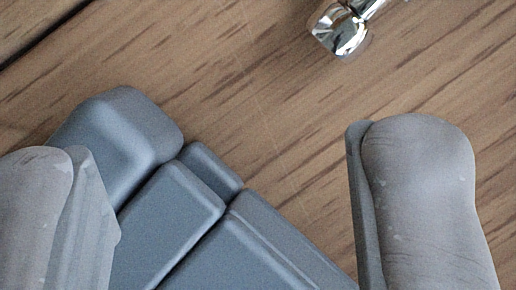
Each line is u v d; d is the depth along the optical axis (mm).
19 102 224
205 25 216
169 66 218
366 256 99
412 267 96
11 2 220
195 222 190
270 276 189
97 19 218
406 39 211
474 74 210
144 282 193
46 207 108
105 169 190
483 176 213
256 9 214
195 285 192
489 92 210
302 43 214
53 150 114
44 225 107
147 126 197
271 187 219
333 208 218
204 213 189
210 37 216
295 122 216
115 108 192
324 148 216
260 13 214
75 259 107
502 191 213
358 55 202
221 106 218
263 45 215
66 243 106
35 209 108
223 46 216
